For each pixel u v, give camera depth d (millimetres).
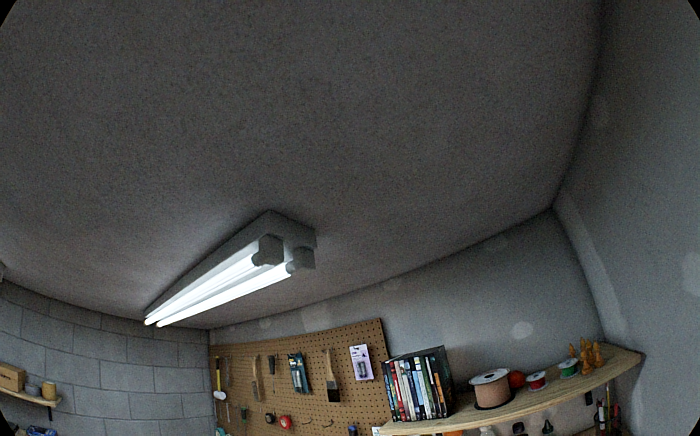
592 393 312
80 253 314
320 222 407
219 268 409
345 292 926
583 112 246
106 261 372
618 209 250
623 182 215
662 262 141
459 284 710
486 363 562
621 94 145
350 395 745
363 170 310
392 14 141
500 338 569
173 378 1102
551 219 586
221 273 393
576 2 99
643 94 105
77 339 640
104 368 717
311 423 777
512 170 370
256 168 267
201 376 1291
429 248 645
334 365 834
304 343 957
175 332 1305
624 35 85
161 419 844
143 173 217
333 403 767
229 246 386
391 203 396
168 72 136
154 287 564
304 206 356
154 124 172
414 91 213
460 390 570
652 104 97
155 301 691
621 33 87
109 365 758
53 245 255
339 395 732
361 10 136
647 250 180
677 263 105
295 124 225
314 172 295
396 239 537
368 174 319
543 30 141
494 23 144
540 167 377
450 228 548
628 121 155
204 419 1095
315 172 295
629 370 213
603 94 183
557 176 423
